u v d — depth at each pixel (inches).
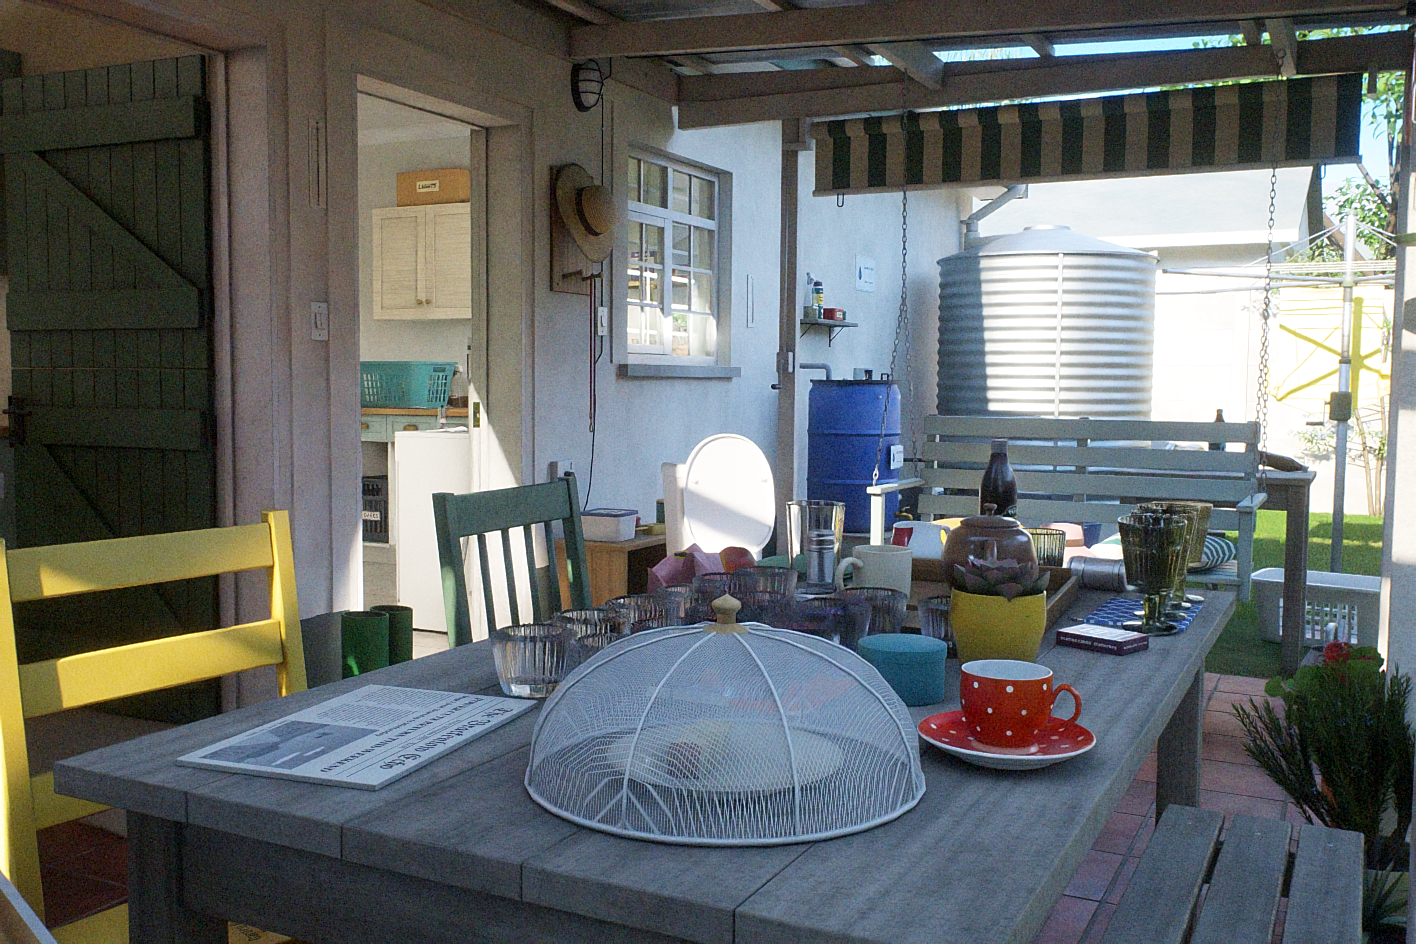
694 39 186.80
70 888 107.42
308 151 151.39
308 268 151.87
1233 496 180.96
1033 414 320.41
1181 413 448.90
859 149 213.09
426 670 57.97
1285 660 190.15
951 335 336.45
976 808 39.91
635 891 33.47
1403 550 101.78
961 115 202.41
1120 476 188.19
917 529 85.30
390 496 290.98
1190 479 183.80
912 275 349.88
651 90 218.92
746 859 35.50
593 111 205.91
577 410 205.23
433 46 170.86
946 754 45.65
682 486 178.35
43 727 156.02
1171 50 189.83
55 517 164.01
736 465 182.04
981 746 45.01
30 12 170.61
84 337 159.76
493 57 182.38
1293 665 189.70
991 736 44.45
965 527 74.44
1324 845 71.30
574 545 94.19
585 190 197.22
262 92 146.19
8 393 177.34
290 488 151.36
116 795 42.51
